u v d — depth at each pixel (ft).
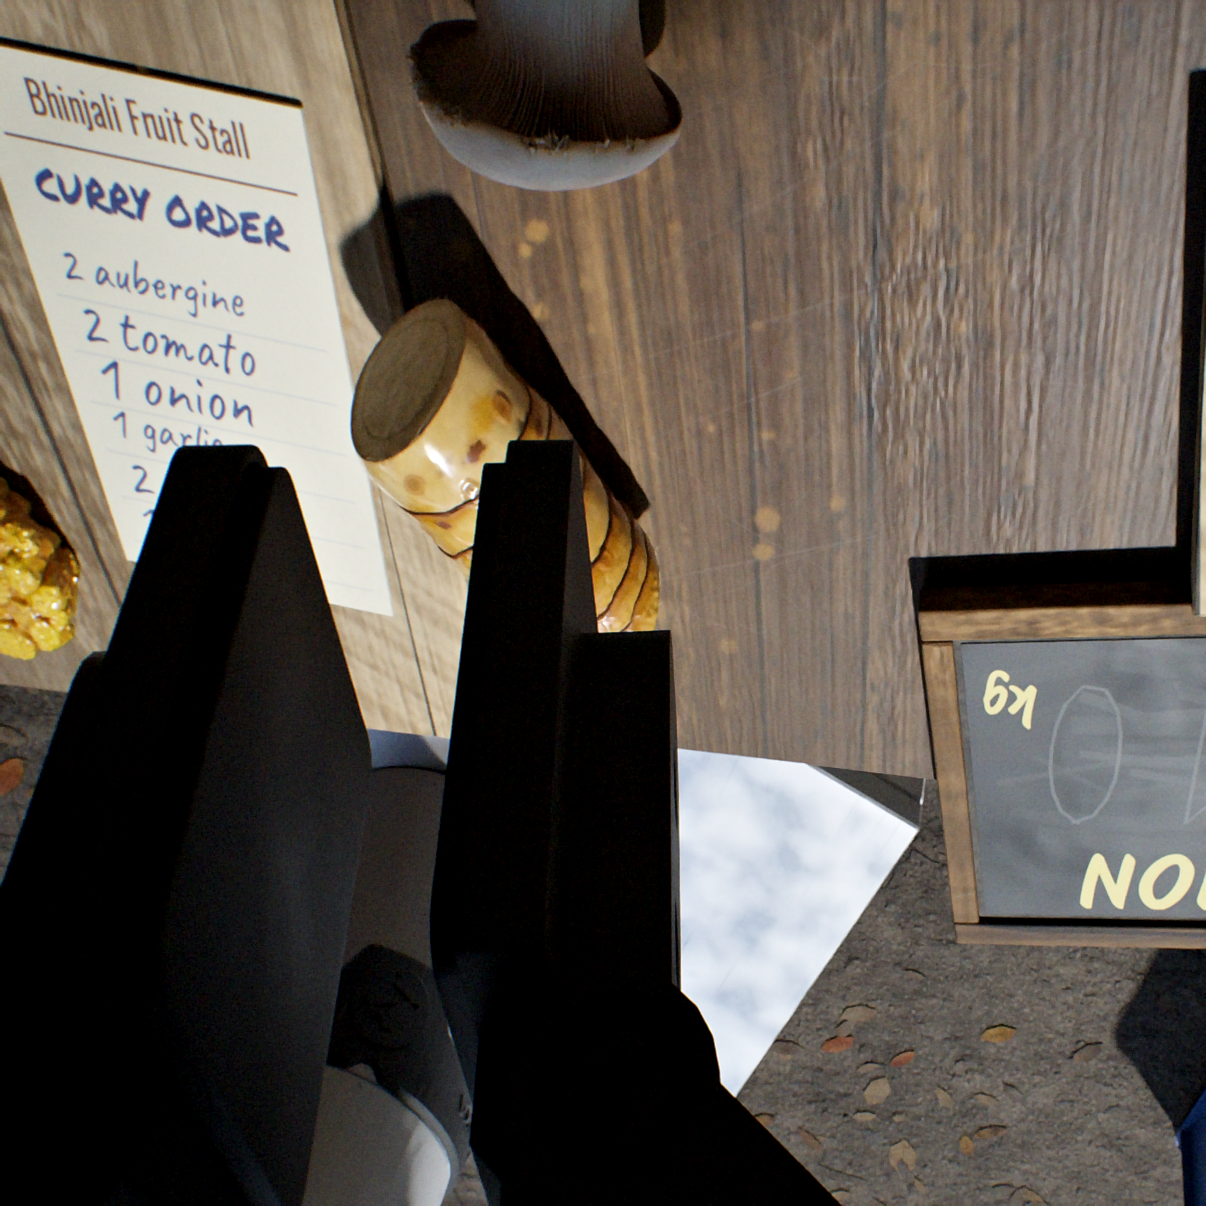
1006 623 0.948
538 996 0.235
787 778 2.023
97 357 0.952
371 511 1.004
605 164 0.679
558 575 0.278
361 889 2.015
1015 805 1.074
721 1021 2.439
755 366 0.888
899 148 0.785
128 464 1.009
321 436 0.967
